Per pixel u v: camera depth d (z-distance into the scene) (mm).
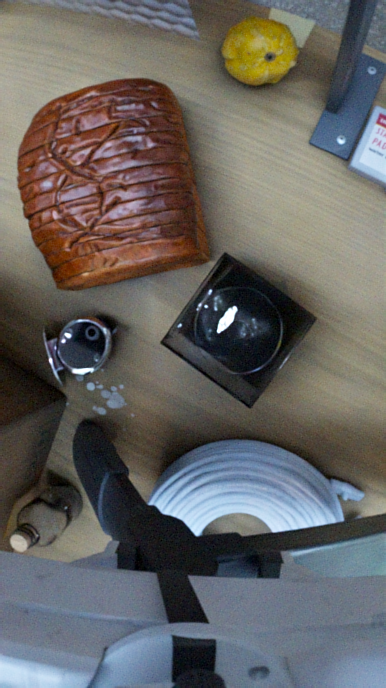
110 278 388
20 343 446
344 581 175
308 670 114
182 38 401
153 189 333
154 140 332
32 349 445
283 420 420
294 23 386
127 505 284
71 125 333
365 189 394
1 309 446
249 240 411
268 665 117
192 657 114
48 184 340
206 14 396
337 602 159
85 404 442
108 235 344
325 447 417
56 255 359
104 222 339
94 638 133
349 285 403
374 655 111
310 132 395
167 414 433
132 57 409
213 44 398
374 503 415
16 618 137
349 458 415
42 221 346
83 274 361
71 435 447
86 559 201
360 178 393
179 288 422
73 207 338
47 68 420
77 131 335
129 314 430
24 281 440
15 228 437
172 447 435
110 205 337
